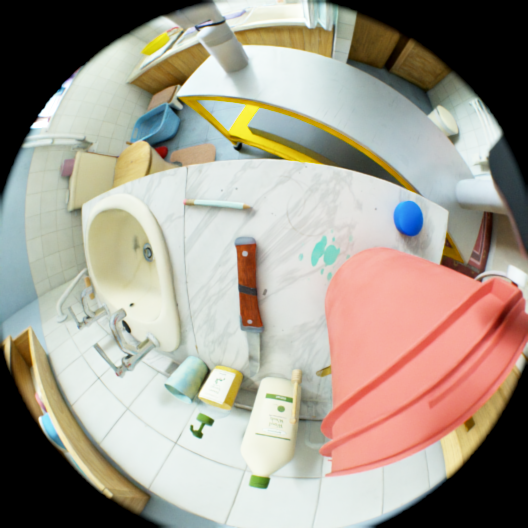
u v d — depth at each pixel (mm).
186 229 221
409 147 217
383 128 222
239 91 255
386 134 227
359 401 50
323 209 176
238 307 244
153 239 228
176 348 317
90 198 549
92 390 158
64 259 495
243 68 212
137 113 634
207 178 190
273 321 239
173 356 347
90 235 310
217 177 188
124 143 713
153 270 450
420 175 236
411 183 255
